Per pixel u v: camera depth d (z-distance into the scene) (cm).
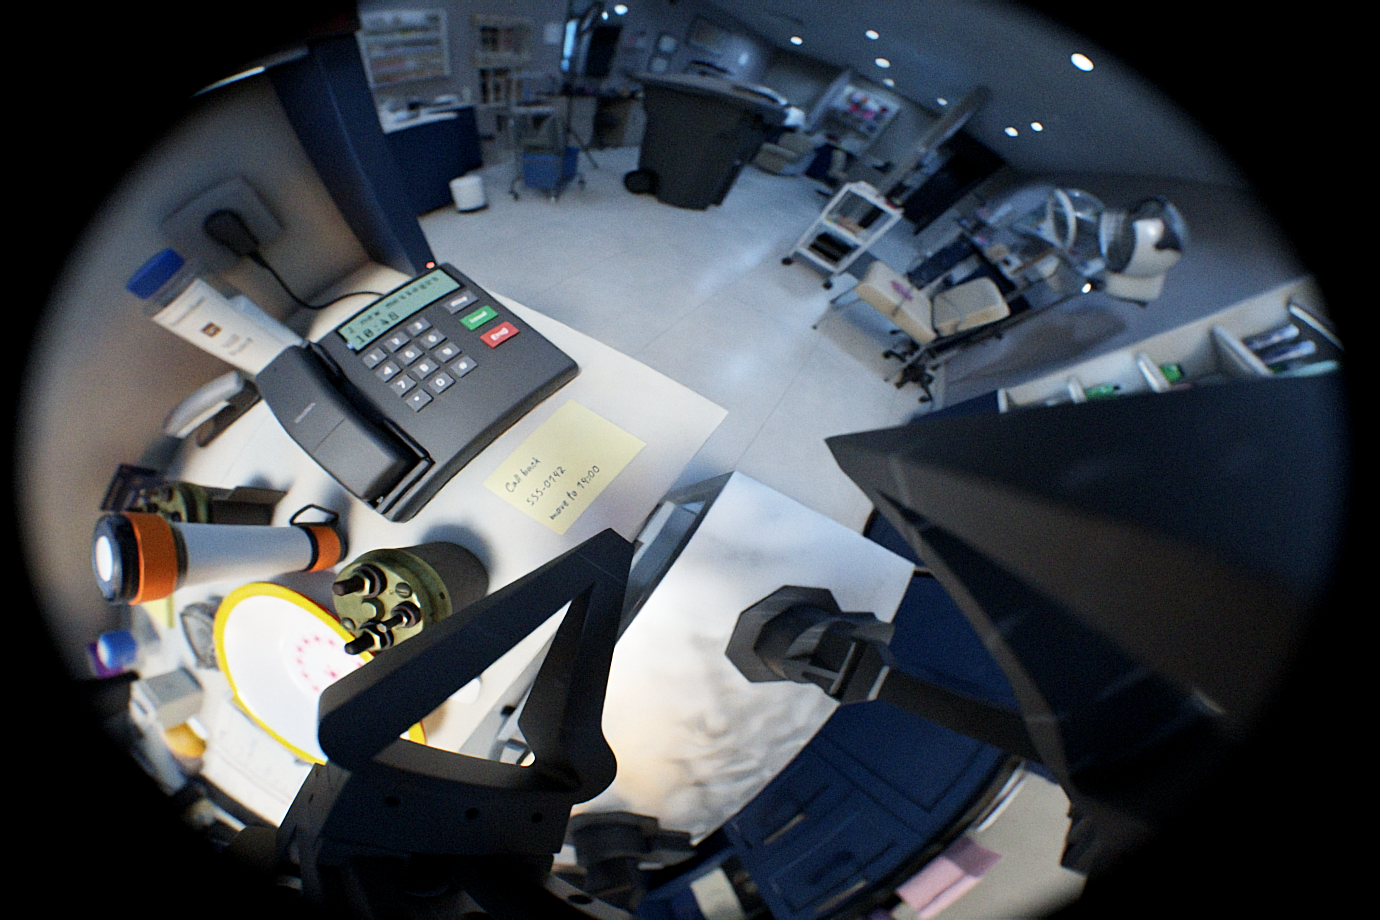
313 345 11.1
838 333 149.5
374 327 13.9
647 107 69.2
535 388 19.6
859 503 121.4
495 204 115.2
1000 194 167.2
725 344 123.1
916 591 71.4
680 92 56.1
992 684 31.9
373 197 8.9
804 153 214.1
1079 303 67.7
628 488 22.1
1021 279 93.4
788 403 123.5
